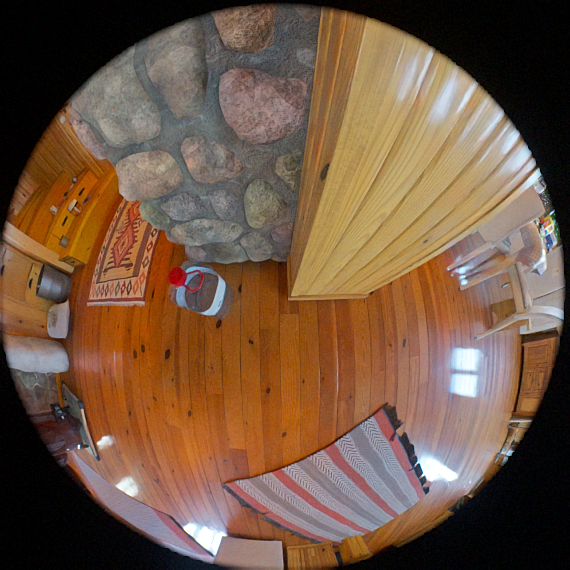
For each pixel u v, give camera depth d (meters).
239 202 0.404
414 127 0.065
